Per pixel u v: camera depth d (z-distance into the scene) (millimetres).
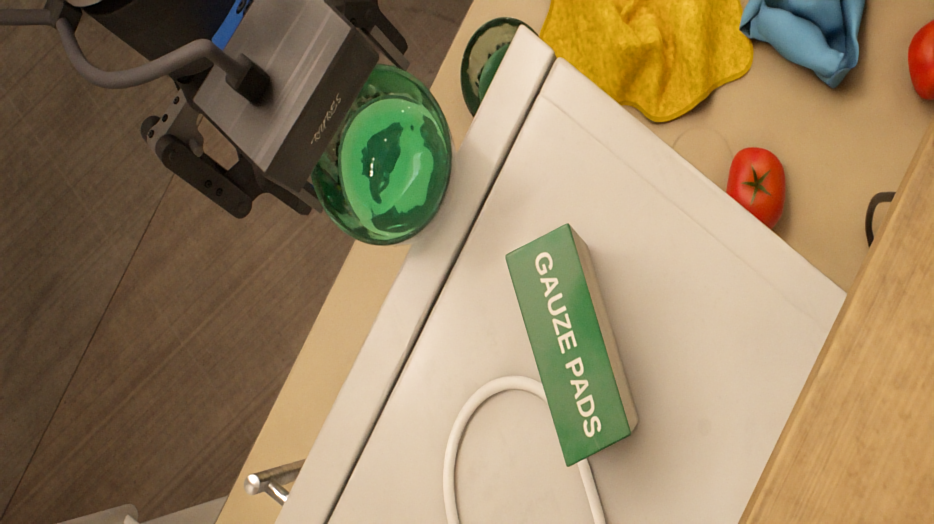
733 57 880
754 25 860
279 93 400
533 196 608
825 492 314
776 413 604
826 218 878
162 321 1774
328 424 605
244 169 507
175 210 1780
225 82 402
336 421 605
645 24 860
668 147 610
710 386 604
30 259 1777
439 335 605
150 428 1768
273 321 1774
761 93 882
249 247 1778
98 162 1782
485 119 611
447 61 882
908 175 324
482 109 611
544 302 505
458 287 606
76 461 1766
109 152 1783
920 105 882
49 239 1778
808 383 323
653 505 602
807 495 314
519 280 506
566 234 506
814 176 879
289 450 871
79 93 1786
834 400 315
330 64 400
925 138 326
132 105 1785
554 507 602
